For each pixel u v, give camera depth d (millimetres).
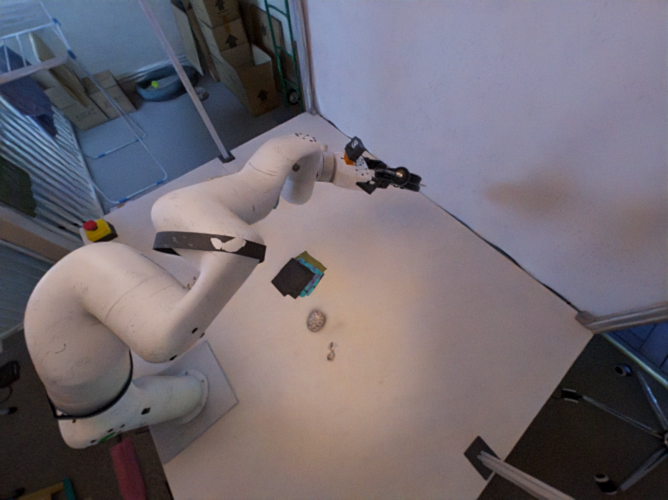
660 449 1056
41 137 1893
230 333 755
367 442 617
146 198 1030
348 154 596
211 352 717
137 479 1137
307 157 471
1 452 1258
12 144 1523
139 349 265
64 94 2237
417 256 857
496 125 634
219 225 290
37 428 1302
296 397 669
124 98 2520
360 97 971
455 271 826
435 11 595
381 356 710
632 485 1117
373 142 1051
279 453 613
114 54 2552
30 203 1260
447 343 720
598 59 437
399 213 947
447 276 818
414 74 732
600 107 468
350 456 605
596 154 518
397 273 830
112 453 1201
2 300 1827
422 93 746
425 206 959
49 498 1100
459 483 574
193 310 274
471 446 598
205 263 282
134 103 2713
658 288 562
